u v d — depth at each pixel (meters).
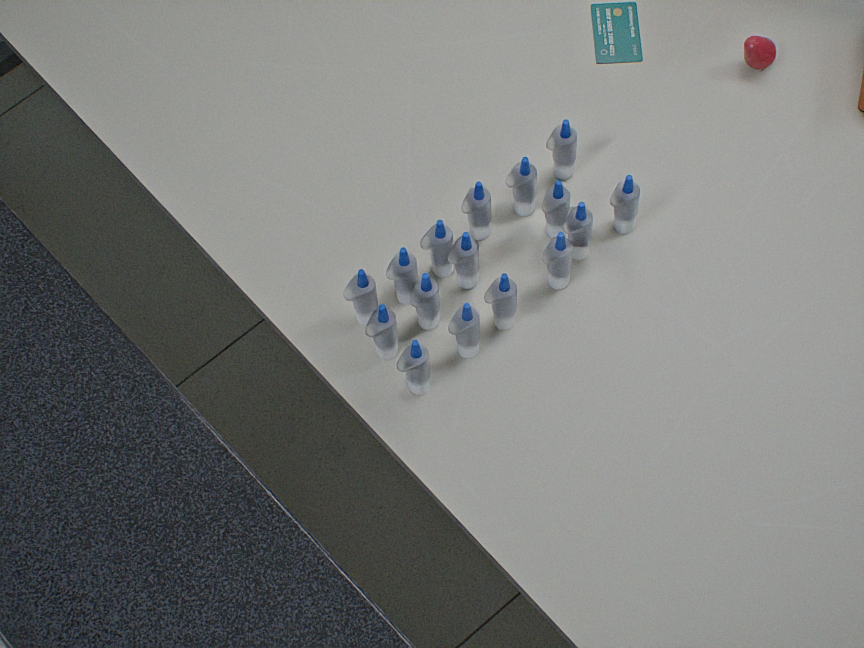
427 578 2.728
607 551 1.878
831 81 2.142
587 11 2.199
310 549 1.597
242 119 2.139
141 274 2.985
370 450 2.828
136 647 1.560
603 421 1.946
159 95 2.158
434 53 2.176
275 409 2.865
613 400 1.957
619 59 2.162
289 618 1.568
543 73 2.158
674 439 1.934
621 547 1.879
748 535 1.882
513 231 2.058
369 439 2.837
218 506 1.618
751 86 2.142
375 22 2.200
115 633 1.566
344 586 1.580
